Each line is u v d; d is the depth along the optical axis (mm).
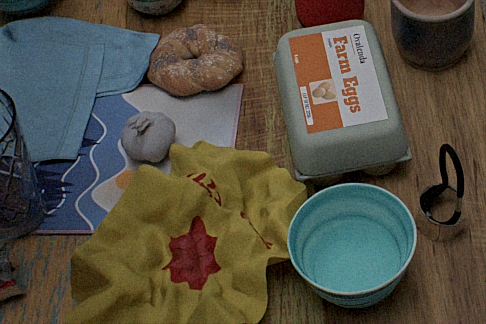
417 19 1005
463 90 1055
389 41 1098
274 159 1007
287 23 1116
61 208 973
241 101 1051
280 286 922
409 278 925
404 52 1057
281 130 1028
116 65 1078
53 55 1078
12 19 1128
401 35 1039
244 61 1084
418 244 946
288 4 1133
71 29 1099
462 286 919
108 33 1097
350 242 931
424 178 990
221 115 1037
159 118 985
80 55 1084
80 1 1143
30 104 1032
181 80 1034
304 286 922
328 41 1003
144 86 1061
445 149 924
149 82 1069
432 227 941
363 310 907
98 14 1130
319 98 960
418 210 968
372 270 921
